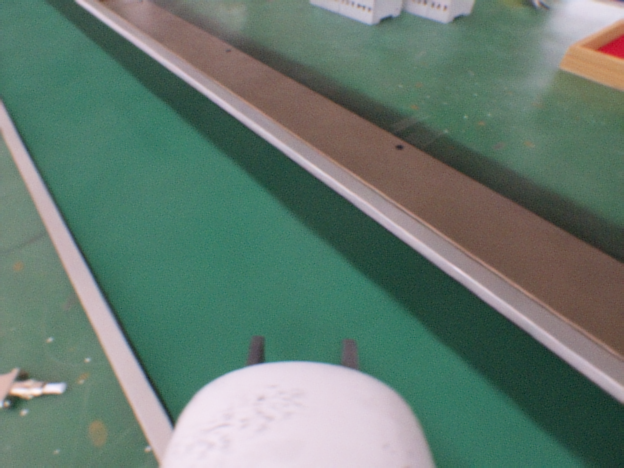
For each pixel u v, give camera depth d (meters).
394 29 0.606
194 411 0.096
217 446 0.081
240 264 0.283
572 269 0.260
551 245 0.275
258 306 0.258
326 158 0.356
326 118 0.401
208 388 0.103
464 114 0.424
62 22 0.663
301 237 0.300
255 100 0.431
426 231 0.289
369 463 0.077
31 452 0.198
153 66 0.527
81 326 0.249
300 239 0.299
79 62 0.542
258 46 0.568
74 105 0.455
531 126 0.405
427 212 0.301
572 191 0.332
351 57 0.534
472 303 0.256
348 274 0.275
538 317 0.237
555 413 0.207
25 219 0.320
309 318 0.251
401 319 0.249
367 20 0.622
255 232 0.305
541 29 0.598
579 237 0.295
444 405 0.211
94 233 0.308
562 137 0.390
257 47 0.565
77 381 0.224
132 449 0.199
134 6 0.679
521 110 0.428
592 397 0.212
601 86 0.465
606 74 0.459
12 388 0.213
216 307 0.258
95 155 0.383
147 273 0.279
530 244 0.276
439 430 0.202
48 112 0.445
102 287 0.271
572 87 0.464
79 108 0.450
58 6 0.728
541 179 0.344
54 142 0.401
